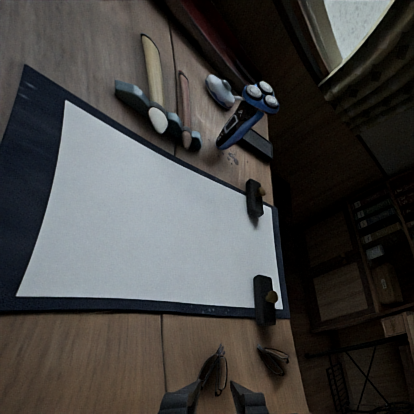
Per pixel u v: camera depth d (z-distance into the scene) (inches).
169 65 13.15
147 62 11.22
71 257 6.68
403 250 63.57
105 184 8.03
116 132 9.04
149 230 9.00
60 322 6.21
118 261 7.61
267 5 20.66
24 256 6.14
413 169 52.11
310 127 36.00
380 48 23.33
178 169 11.19
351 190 59.67
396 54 24.88
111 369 6.68
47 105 7.80
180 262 10.25
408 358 46.97
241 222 15.30
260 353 13.55
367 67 24.54
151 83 10.68
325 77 26.52
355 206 61.16
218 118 15.68
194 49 15.86
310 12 23.32
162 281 9.07
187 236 10.99
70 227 6.91
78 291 6.55
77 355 6.25
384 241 59.99
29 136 7.16
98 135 8.49
